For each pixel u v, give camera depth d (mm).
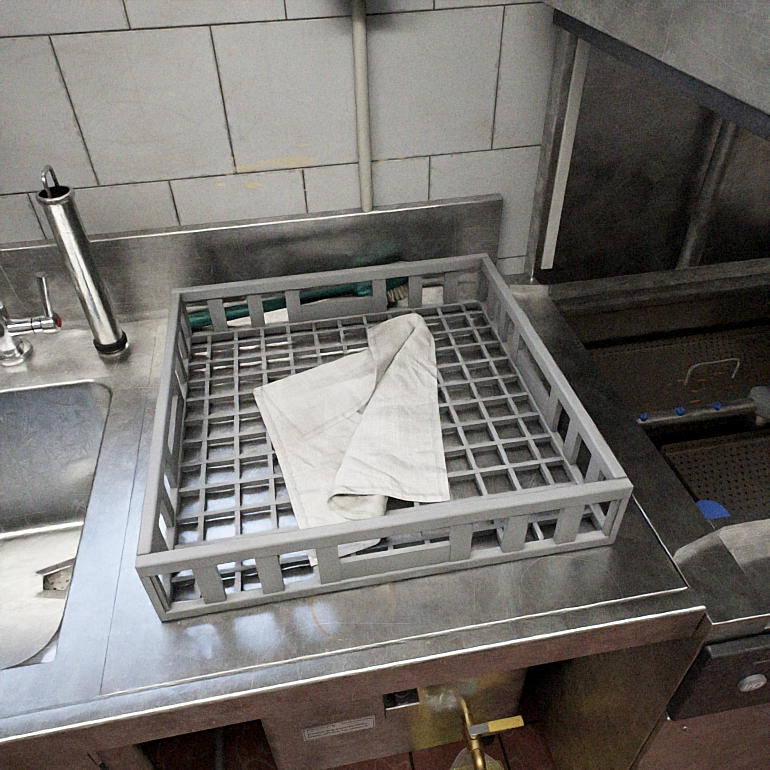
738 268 1153
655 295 1153
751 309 1205
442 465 795
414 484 772
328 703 634
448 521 636
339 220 1038
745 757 911
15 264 991
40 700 604
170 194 986
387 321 1005
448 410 885
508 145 1030
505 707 1218
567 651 653
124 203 982
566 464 792
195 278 1059
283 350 1009
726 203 1124
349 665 611
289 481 782
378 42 900
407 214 1052
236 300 1099
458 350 975
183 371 924
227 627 654
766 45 482
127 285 1046
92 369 985
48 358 1010
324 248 1065
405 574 683
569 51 912
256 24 861
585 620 639
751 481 959
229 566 709
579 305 1135
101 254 1005
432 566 684
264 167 984
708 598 664
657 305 1158
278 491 789
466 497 774
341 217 1035
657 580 681
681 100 988
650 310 1163
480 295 1064
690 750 849
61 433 1016
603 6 697
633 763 876
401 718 1167
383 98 950
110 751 685
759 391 996
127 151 935
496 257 1136
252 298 996
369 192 1018
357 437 815
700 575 685
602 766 985
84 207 976
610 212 1094
